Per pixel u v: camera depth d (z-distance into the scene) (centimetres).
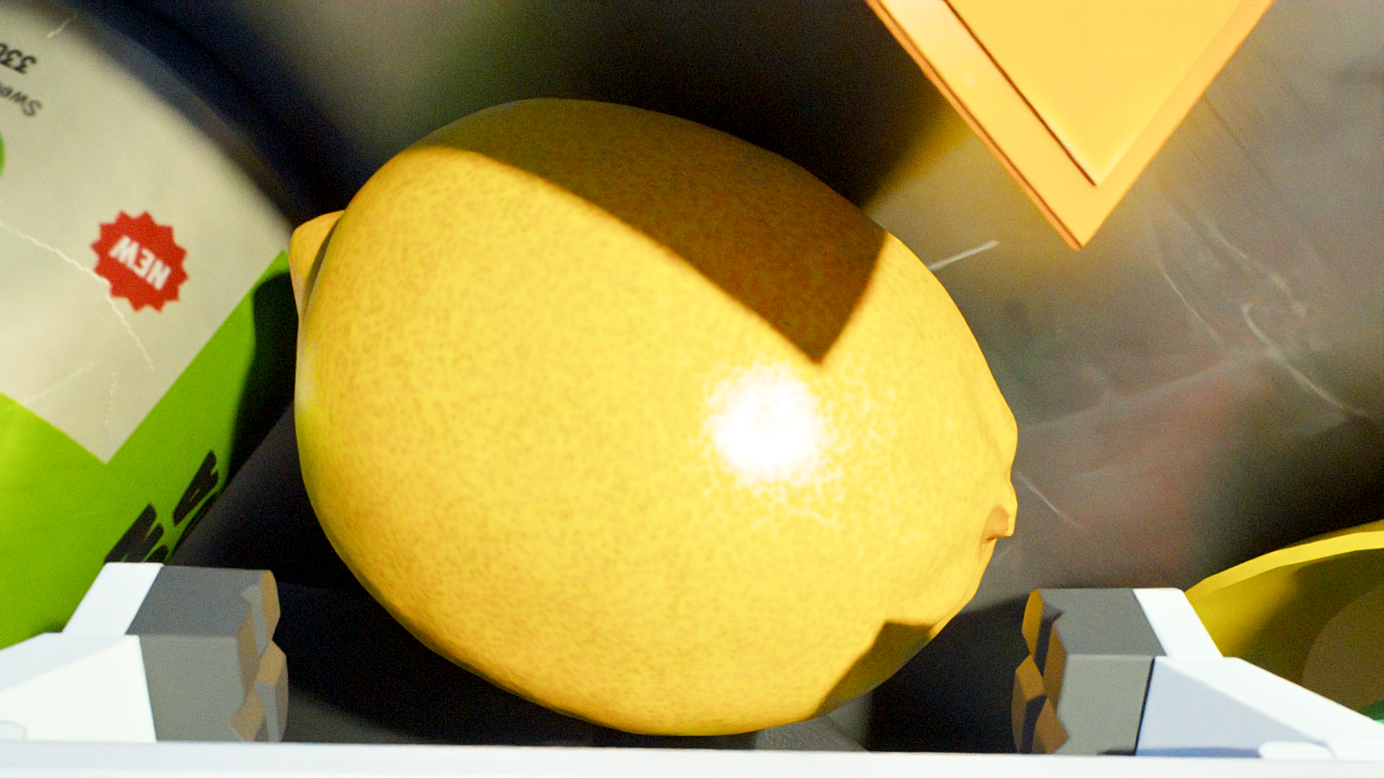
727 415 18.4
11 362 22.5
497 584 19.6
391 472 19.4
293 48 24.6
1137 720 16.2
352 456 19.7
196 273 24.2
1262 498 23.2
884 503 19.1
